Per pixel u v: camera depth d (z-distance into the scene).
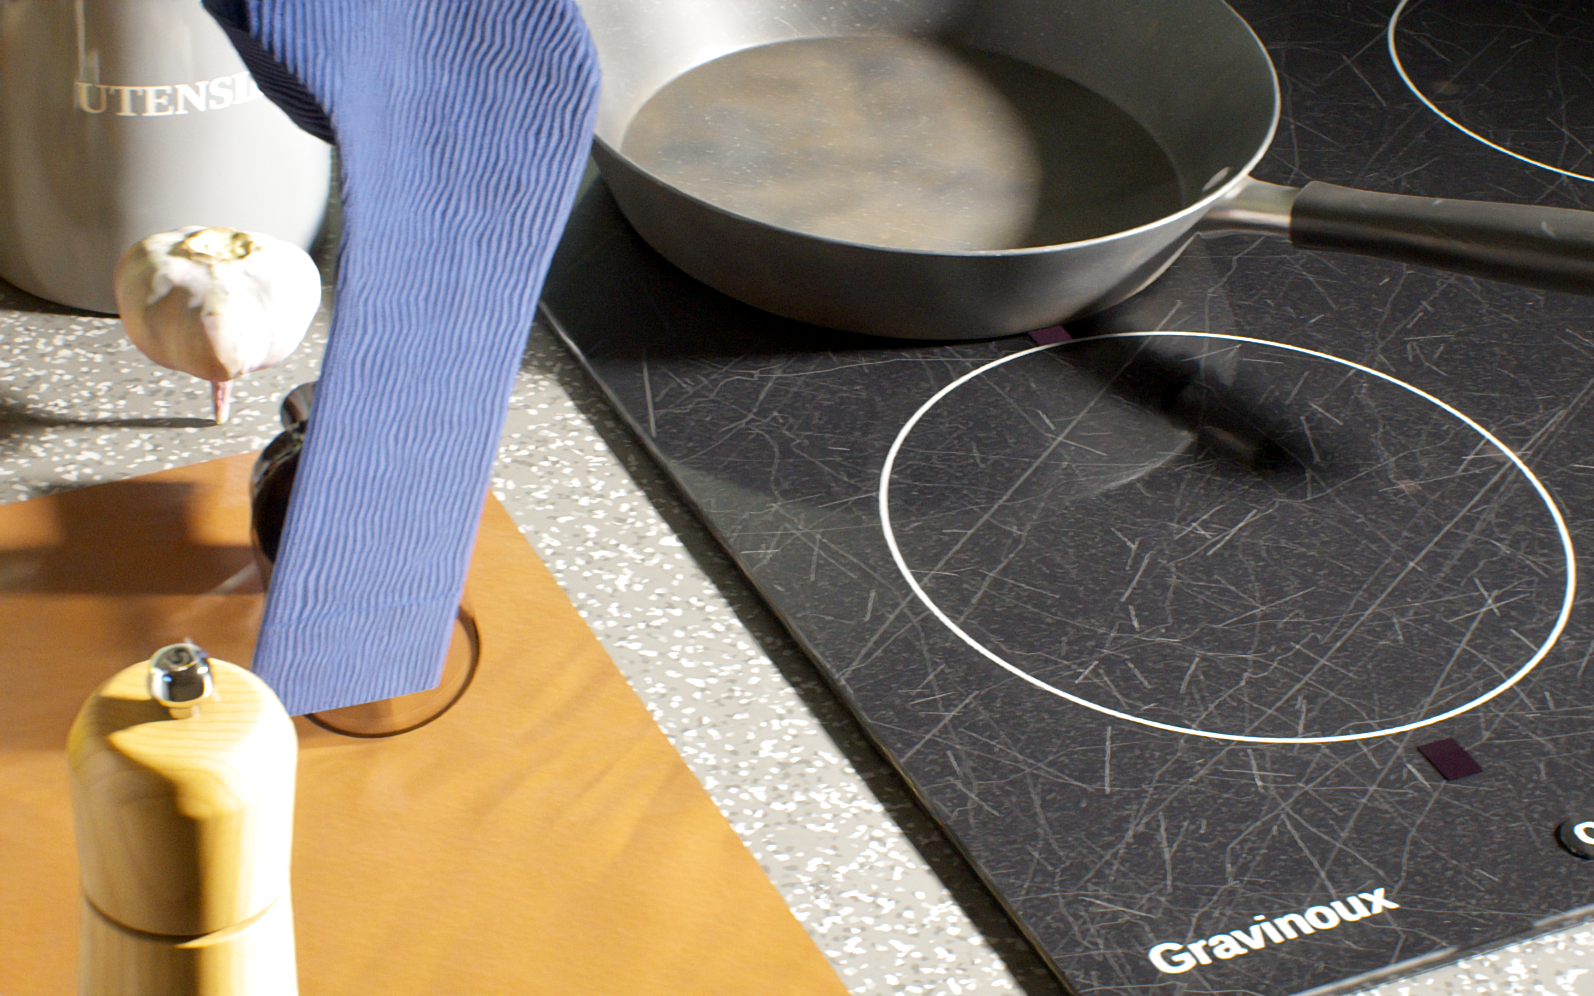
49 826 1.046
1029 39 1.406
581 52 0.887
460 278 0.904
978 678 1.121
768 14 1.401
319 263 1.283
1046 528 1.183
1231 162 1.310
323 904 1.029
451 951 1.019
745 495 1.185
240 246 1.160
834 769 1.092
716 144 1.343
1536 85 1.432
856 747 1.101
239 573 1.143
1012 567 1.165
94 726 0.823
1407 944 1.042
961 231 1.309
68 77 1.198
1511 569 1.184
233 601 1.132
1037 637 1.139
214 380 1.162
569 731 1.095
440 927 1.026
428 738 1.088
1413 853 1.072
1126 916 1.042
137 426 1.200
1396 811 1.086
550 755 1.086
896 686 1.115
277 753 0.828
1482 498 1.214
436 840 1.054
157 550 1.149
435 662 0.963
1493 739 1.116
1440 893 1.059
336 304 0.879
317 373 1.231
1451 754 1.108
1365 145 1.386
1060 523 1.186
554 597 1.145
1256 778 1.093
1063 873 1.054
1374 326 1.290
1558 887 1.065
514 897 1.037
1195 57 1.362
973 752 1.093
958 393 1.239
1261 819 1.079
